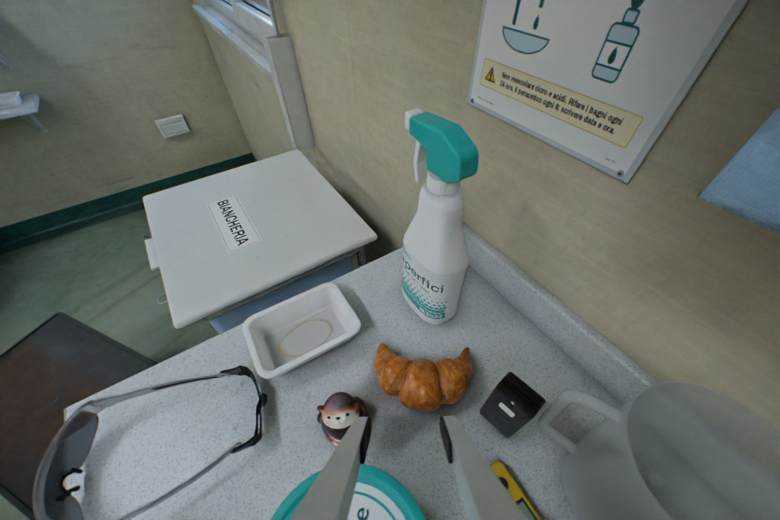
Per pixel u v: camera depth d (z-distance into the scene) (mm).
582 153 307
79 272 1758
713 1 197
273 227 668
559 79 295
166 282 576
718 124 222
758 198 115
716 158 231
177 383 389
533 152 355
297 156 849
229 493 338
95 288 1684
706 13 202
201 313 534
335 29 594
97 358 962
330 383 413
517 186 396
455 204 323
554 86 301
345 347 446
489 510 94
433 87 443
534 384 408
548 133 327
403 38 451
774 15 183
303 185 763
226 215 695
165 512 329
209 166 2255
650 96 244
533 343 445
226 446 367
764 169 111
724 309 268
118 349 980
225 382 416
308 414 389
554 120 316
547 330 444
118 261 1808
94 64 1634
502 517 91
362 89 608
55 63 1561
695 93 225
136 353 970
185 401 401
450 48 389
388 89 536
